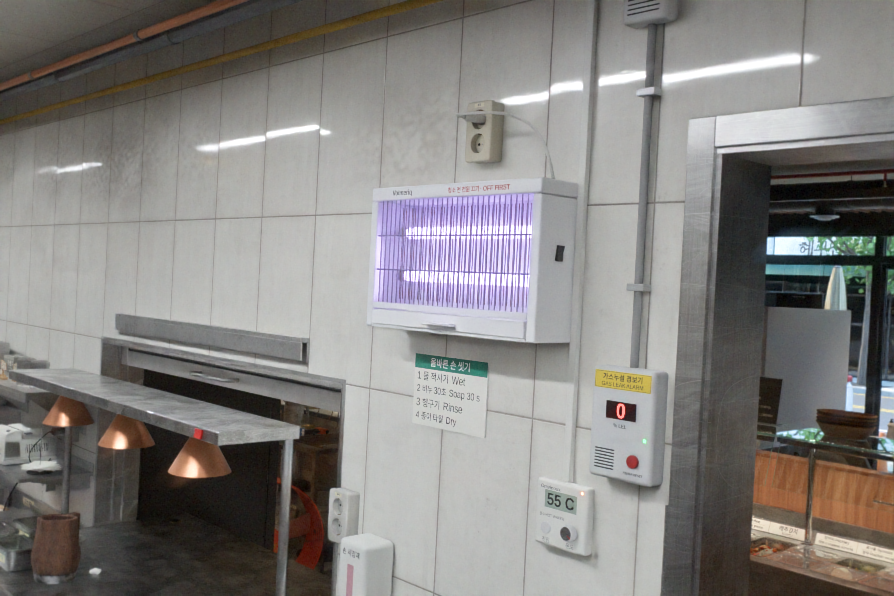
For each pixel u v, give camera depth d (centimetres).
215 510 368.1
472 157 186.3
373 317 196.3
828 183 736.7
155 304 295.1
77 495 336.2
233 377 271.4
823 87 137.5
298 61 239.6
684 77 155.0
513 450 180.8
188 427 212.1
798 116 139.0
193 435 210.2
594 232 167.9
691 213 151.9
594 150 168.4
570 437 168.7
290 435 214.7
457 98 195.4
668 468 155.1
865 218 957.3
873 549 368.9
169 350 287.0
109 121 325.3
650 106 158.1
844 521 402.2
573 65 172.6
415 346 202.8
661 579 155.0
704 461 149.8
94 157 333.9
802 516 413.9
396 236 200.5
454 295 193.2
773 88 143.3
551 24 176.8
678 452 152.4
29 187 381.9
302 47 238.5
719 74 150.2
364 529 214.0
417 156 204.2
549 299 165.7
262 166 250.9
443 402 195.0
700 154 151.0
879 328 944.2
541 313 164.4
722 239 150.2
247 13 244.5
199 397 361.3
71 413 284.8
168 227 290.1
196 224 276.9
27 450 334.1
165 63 294.9
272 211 246.6
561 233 167.1
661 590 154.9
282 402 860.0
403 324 189.1
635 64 162.4
